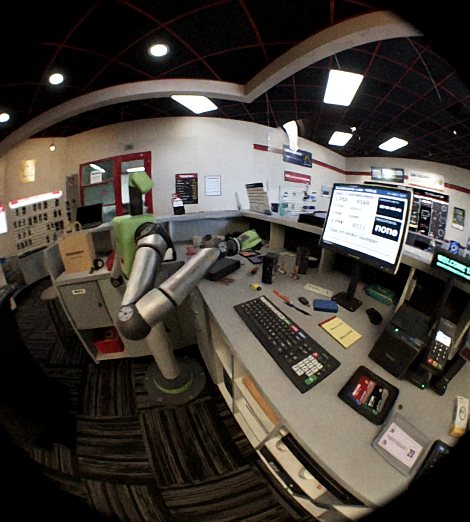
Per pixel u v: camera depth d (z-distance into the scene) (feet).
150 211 13.147
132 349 3.974
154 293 1.249
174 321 4.310
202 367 4.129
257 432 1.759
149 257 1.615
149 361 4.241
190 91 4.239
